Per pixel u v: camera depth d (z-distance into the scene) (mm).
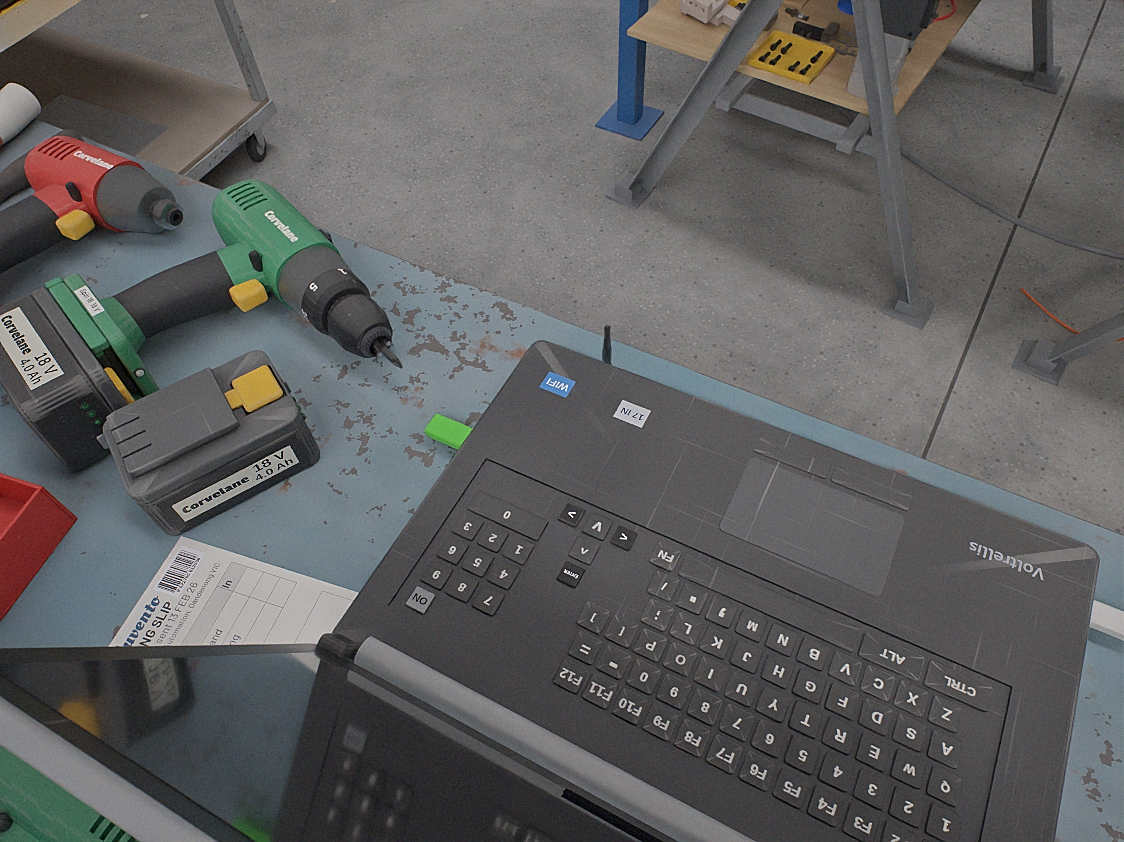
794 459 551
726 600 499
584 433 570
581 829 362
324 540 559
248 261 651
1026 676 464
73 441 570
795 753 445
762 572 506
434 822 295
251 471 558
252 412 559
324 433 610
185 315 642
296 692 370
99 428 578
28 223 687
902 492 533
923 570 503
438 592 509
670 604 499
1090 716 475
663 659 479
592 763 442
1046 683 461
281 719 327
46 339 571
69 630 528
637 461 556
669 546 518
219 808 234
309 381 639
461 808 321
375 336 610
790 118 1651
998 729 450
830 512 527
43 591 544
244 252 656
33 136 837
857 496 534
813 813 428
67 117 2039
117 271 718
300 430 560
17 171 773
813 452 555
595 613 495
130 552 559
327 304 622
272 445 553
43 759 228
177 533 560
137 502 528
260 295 648
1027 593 492
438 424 588
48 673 271
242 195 680
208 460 530
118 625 529
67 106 2066
